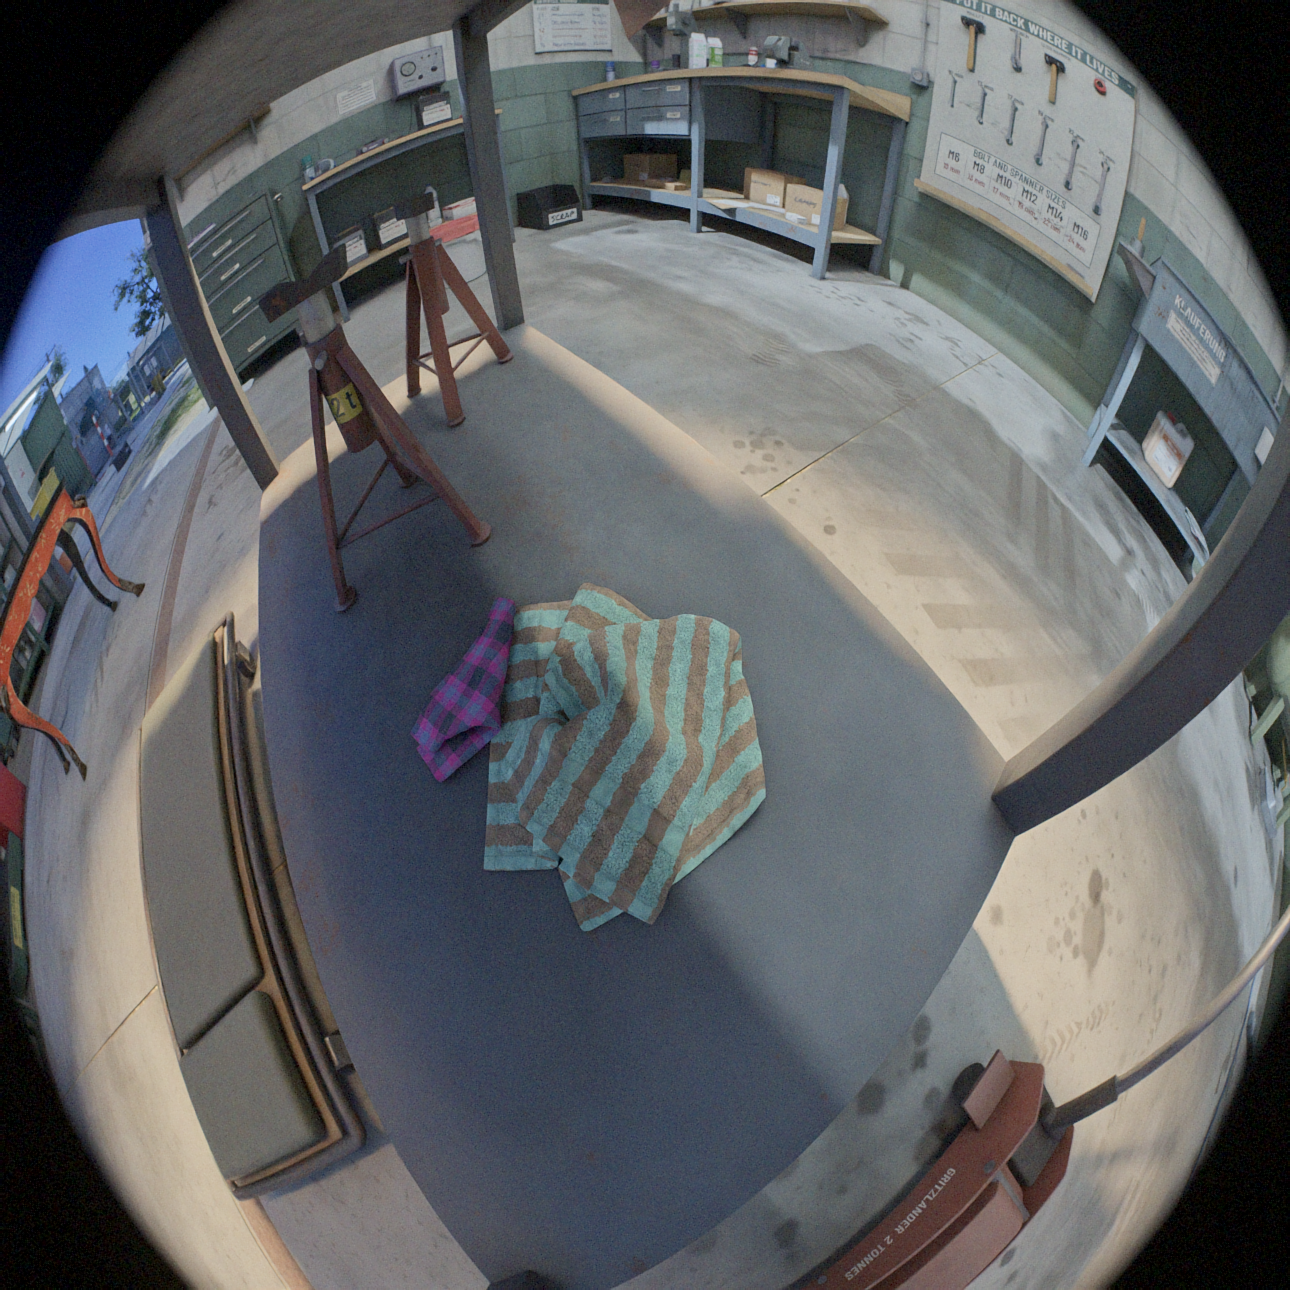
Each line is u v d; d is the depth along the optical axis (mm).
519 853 311
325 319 257
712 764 330
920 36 564
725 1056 246
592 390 612
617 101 1564
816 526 768
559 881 307
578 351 1119
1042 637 651
